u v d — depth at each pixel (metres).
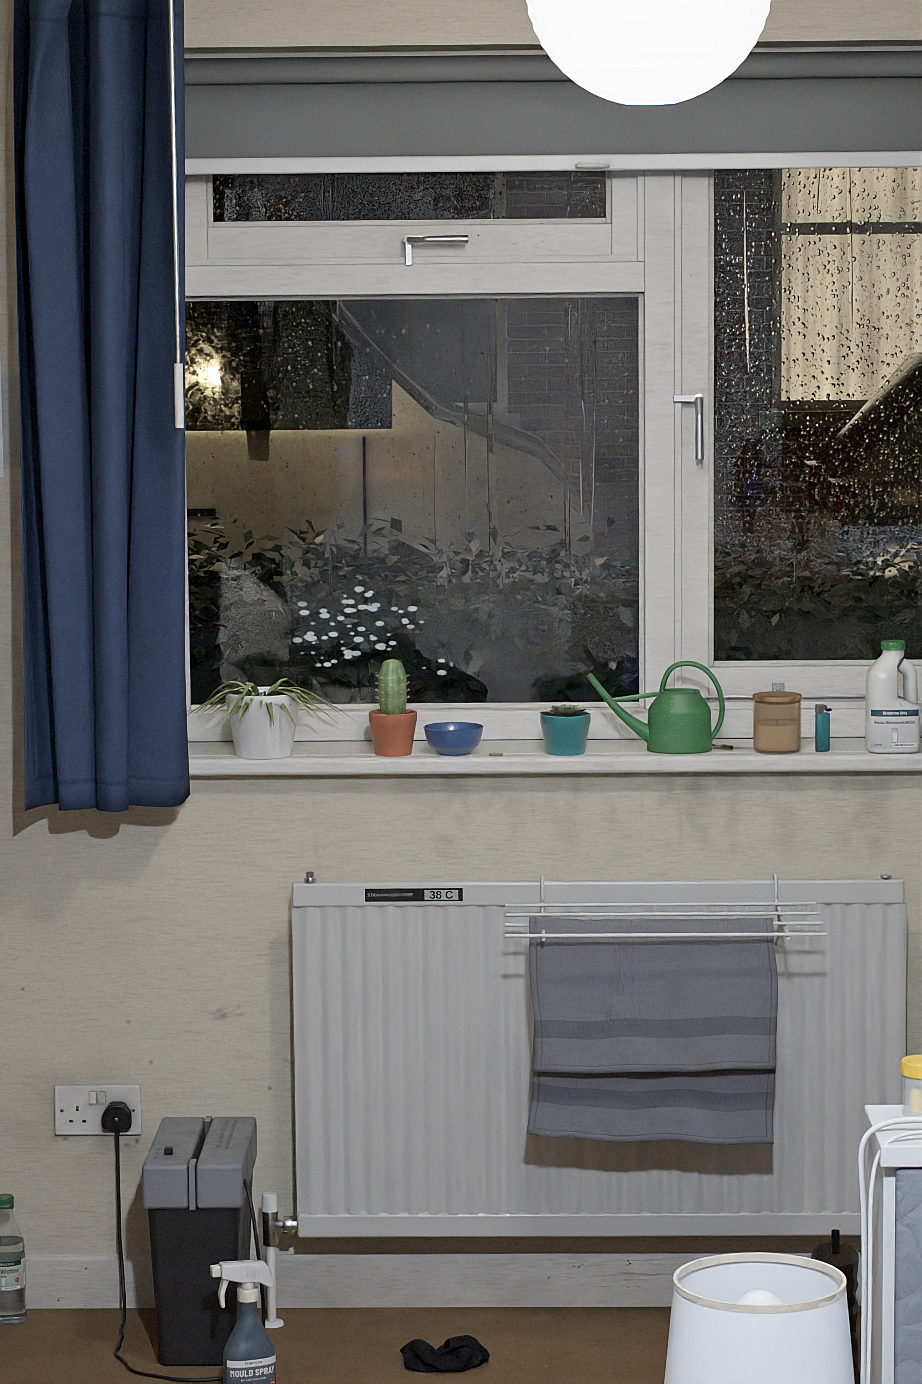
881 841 5.462
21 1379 5.231
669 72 3.930
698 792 5.457
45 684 5.352
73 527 5.248
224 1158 5.253
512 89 5.378
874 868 5.468
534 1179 5.439
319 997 5.410
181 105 5.148
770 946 5.156
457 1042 5.413
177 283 5.139
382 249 5.517
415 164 5.389
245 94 5.387
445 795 5.465
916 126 5.374
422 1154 5.443
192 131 5.397
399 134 5.391
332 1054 5.417
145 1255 5.574
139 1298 5.577
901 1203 2.928
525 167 5.386
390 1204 5.449
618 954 5.172
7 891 5.501
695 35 3.897
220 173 5.398
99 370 5.185
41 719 5.346
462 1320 5.499
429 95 5.382
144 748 5.311
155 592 5.272
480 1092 5.427
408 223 5.525
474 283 5.500
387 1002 5.403
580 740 5.423
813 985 5.386
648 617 5.570
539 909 5.384
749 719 5.590
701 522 5.569
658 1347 5.355
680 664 5.437
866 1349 2.994
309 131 5.393
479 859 5.479
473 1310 5.551
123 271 5.182
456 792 5.464
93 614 5.286
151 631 5.283
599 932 5.170
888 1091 5.414
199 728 5.610
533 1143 5.431
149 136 5.194
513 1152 5.433
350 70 5.340
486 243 5.513
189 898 5.497
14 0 5.180
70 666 5.269
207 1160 5.243
